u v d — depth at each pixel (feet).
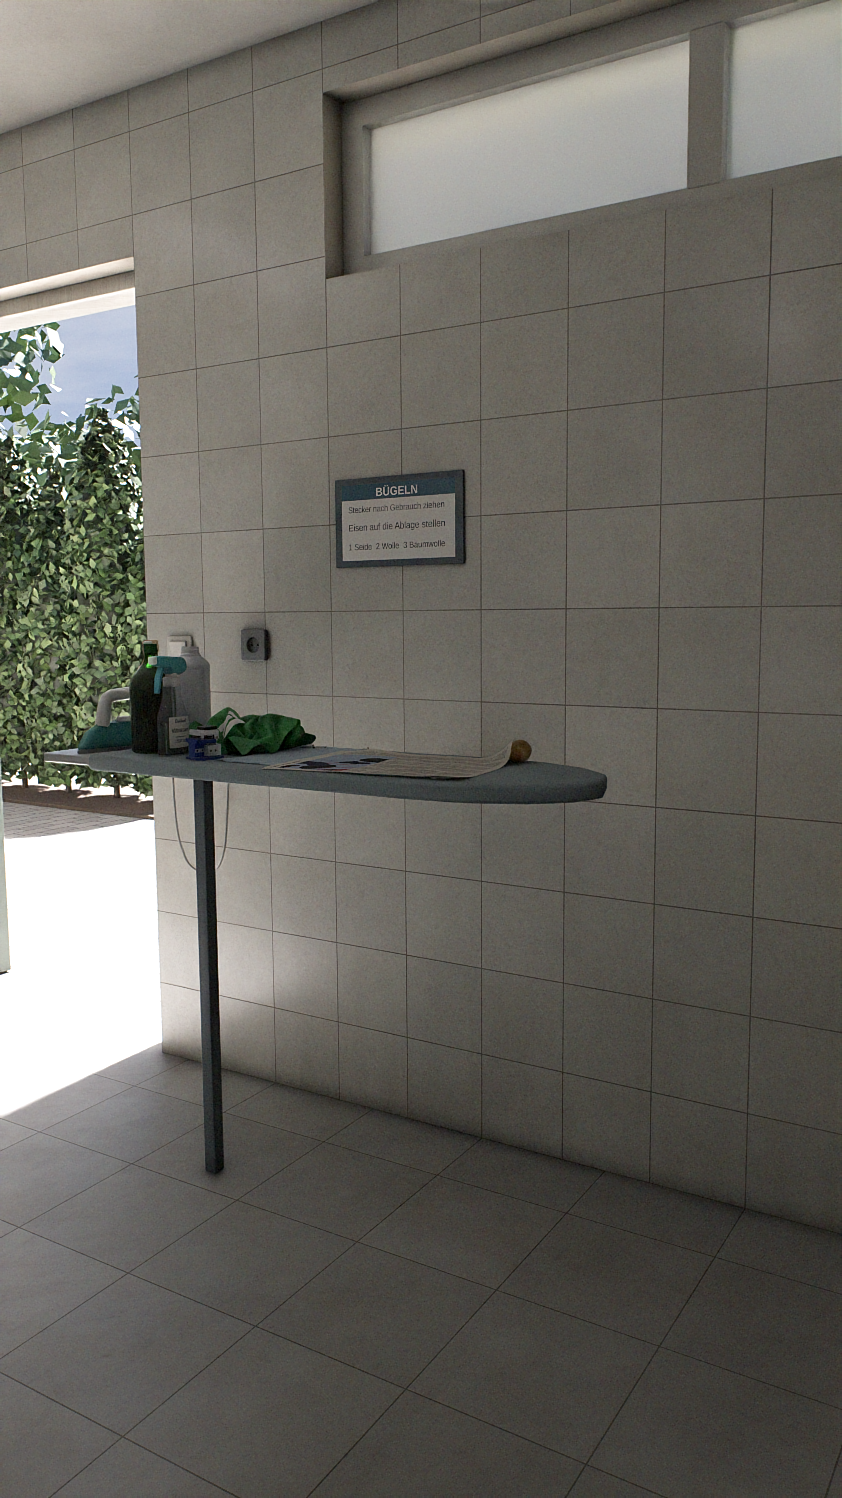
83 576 22.744
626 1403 5.583
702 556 7.108
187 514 9.333
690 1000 7.453
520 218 7.868
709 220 6.874
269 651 9.025
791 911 7.042
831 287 6.549
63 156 9.657
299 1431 5.410
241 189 8.703
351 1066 9.018
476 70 7.822
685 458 7.101
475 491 7.905
